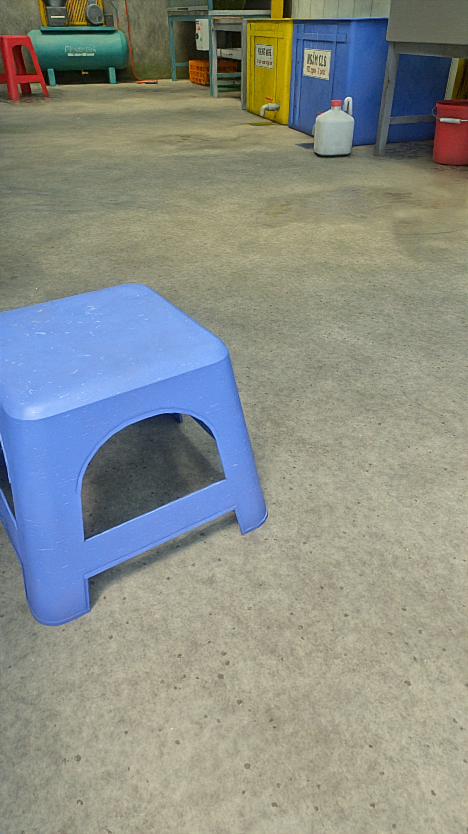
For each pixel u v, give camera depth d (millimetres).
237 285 1489
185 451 916
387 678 599
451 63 3234
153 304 744
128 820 496
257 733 554
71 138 3338
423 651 624
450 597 682
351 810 501
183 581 703
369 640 635
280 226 1911
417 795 510
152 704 578
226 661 616
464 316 1323
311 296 1427
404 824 492
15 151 3012
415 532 768
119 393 585
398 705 576
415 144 3109
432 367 1131
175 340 660
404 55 2899
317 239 1795
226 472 708
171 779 522
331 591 690
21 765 533
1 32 5851
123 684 595
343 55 2868
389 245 1742
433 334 1250
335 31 2886
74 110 4351
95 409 577
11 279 1531
